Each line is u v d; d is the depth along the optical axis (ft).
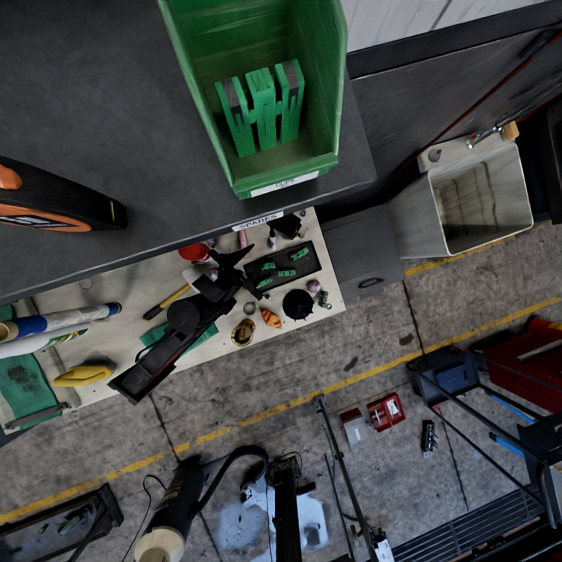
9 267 0.444
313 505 5.265
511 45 1.069
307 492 5.046
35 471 4.511
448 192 3.028
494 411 5.659
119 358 1.752
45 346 1.410
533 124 2.143
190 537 4.976
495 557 5.844
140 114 0.452
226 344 1.840
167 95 0.456
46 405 1.647
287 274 1.707
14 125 0.429
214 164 0.475
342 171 0.507
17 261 0.445
